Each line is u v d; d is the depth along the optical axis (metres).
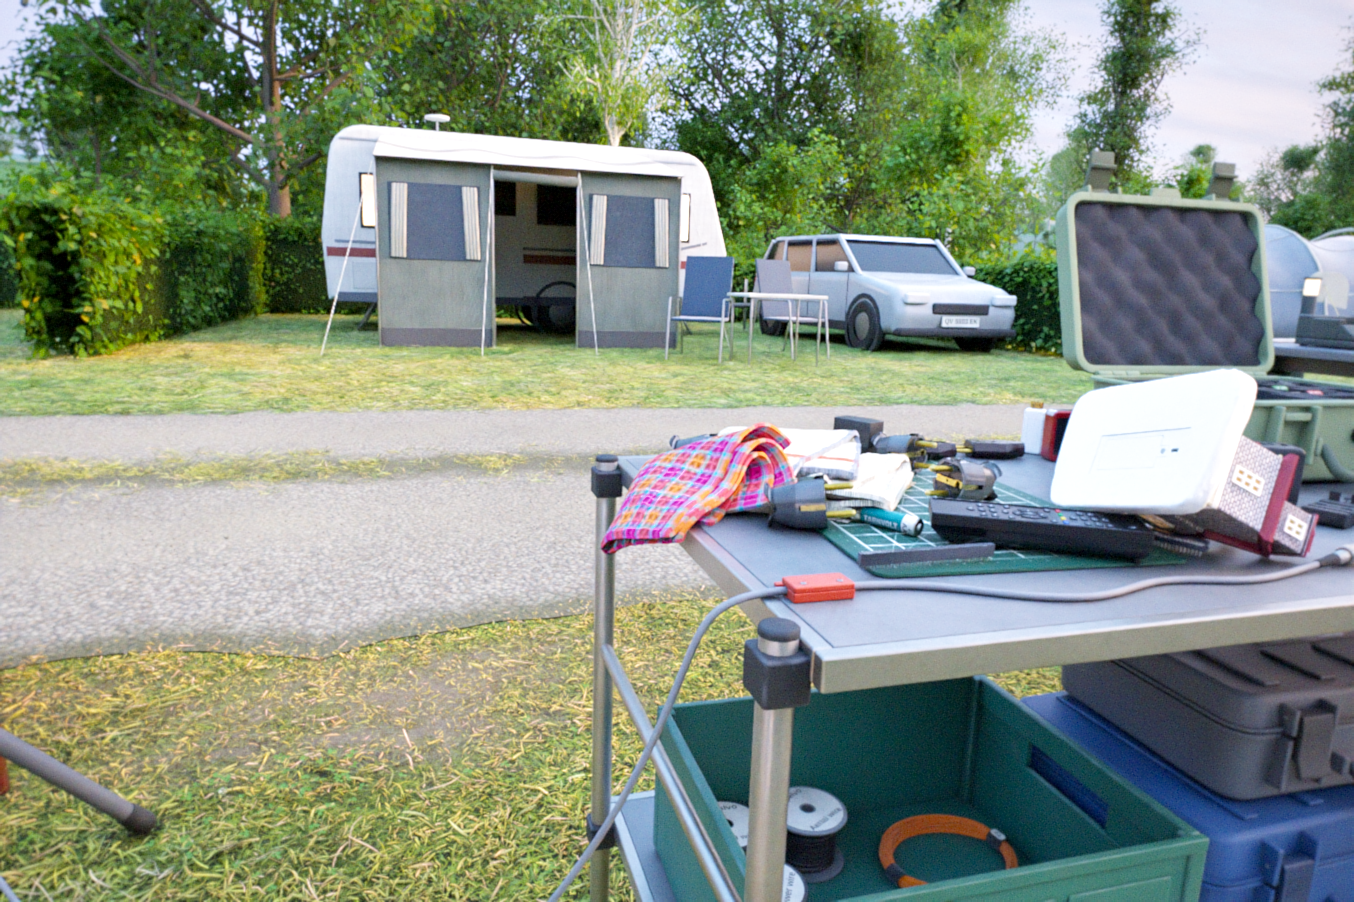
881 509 0.648
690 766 0.754
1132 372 1.043
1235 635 0.506
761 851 0.463
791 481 0.646
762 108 27.860
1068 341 1.053
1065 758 0.819
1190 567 0.589
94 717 1.476
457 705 1.562
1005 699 0.905
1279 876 0.721
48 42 13.580
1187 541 0.611
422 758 1.381
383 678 1.659
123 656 1.716
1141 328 1.073
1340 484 0.875
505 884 1.109
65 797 1.244
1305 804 0.768
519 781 1.336
